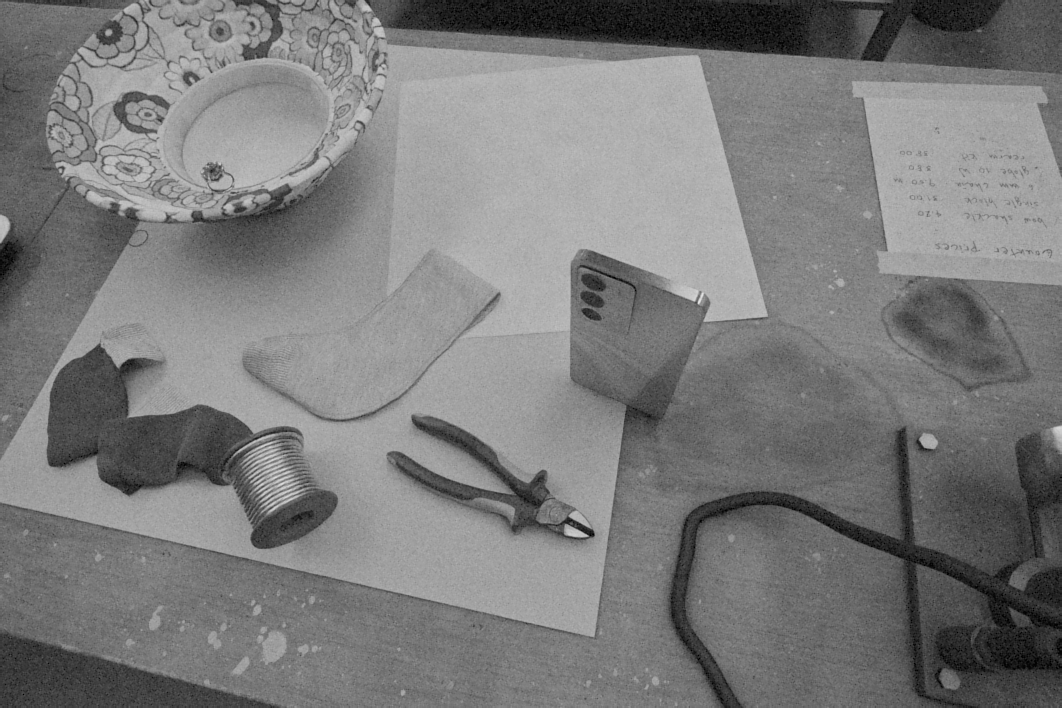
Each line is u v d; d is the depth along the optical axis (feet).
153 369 1.650
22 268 1.854
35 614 1.391
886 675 1.206
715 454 1.430
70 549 1.452
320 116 1.909
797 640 1.246
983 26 6.111
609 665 1.253
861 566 1.298
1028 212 1.654
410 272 1.723
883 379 1.479
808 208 1.722
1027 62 5.848
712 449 1.436
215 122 1.905
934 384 1.464
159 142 1.740
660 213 1.746
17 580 1.429
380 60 1.606
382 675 1.278
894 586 1.276
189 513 1.462
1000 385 1.450
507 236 1.752
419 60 2.124
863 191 1.733
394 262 1.743
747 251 1.669
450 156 1.908
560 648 1.274
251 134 1.967
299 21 1.814
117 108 1.716
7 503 1.510
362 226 1.813
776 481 1.391
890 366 1.493
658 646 1.261
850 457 1.402
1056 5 6.162
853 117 1.858
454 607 1.326
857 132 1.831
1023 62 5.853
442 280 1.661
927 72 1.917
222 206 1.450
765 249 1.672
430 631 1.308
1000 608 1.179
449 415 1.521
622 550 1.351
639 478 1.419
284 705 1.268
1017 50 5.929
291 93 1.913
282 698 1.274
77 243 1.881
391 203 1.844
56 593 1.408
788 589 1.289
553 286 1.664
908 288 1.584
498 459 1.400
